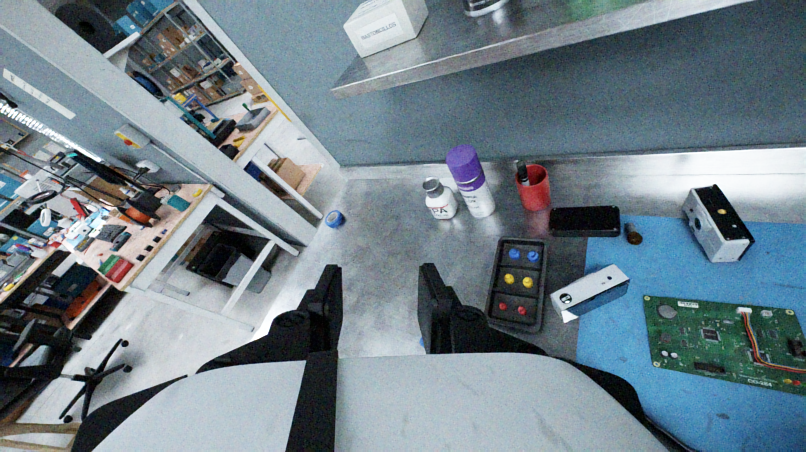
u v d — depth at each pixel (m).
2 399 1.927
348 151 0.956
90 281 3.635
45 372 2.037
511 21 0.303
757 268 0.434
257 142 2.022
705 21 0.381
